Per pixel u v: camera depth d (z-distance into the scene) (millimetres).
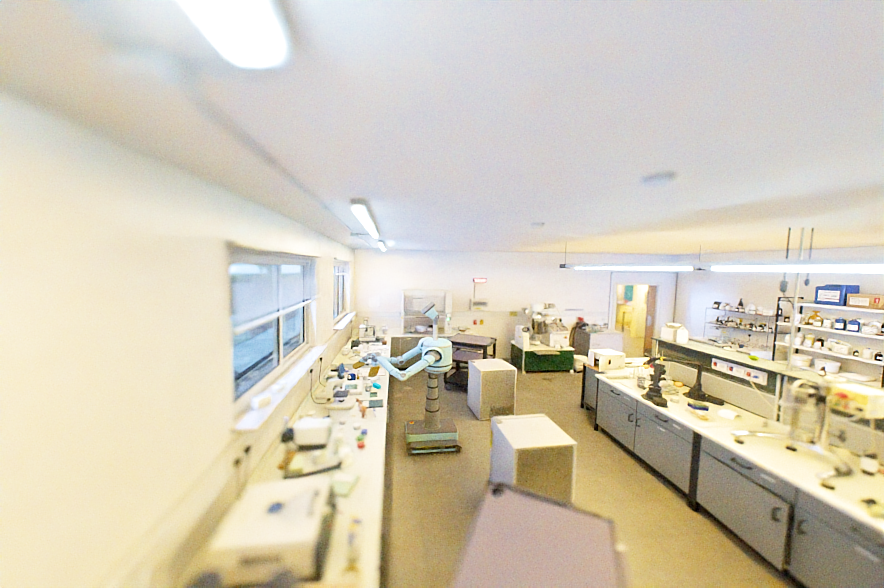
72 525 772
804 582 1764
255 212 1748
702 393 2909
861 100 625
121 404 905
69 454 762
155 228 1023
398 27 451
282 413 2228
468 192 1424
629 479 2772
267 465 1875
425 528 2223
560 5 410
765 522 1927
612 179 1191
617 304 11207
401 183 1286
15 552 655
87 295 800
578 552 1201
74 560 778
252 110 697
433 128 775
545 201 1591
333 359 4081
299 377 2239
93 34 472
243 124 767
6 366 635
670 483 2699
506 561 1160
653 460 2797
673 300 6786
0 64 547
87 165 794
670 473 2624
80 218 779
